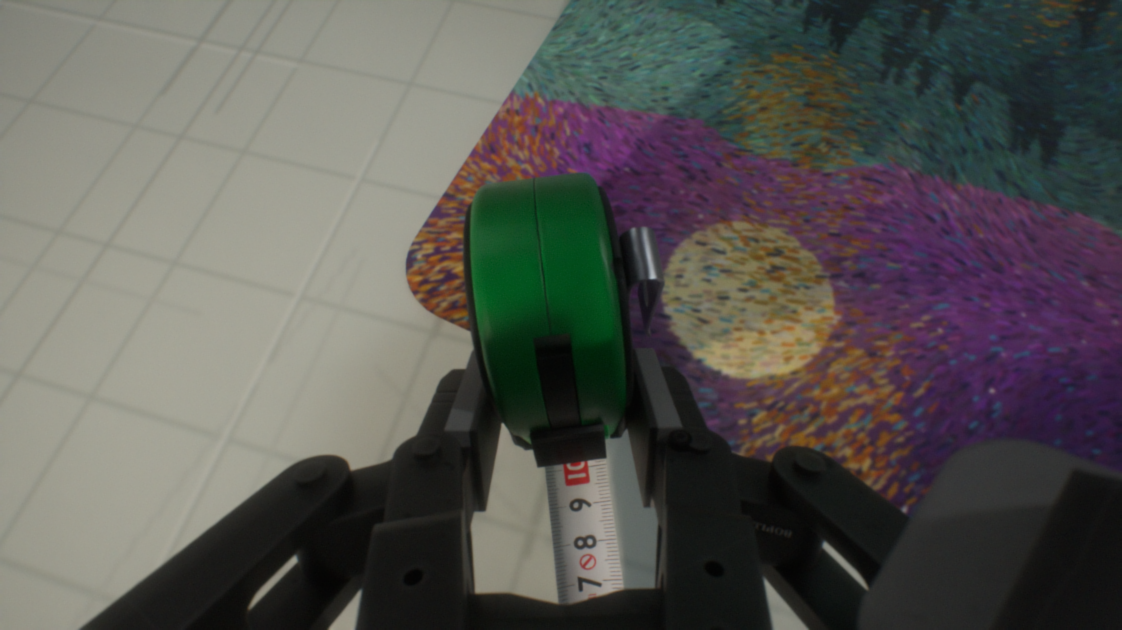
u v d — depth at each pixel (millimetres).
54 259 177
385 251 176
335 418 156
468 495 94
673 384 119
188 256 177
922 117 191
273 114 199
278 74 206
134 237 180
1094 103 192
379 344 164
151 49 212
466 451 96
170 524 146
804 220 176
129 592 63
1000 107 192
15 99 203
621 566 140
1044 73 198
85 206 185
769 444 149
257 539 70
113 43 214
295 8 219
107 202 185
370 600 57
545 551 142
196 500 148
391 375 160
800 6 213
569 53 205
